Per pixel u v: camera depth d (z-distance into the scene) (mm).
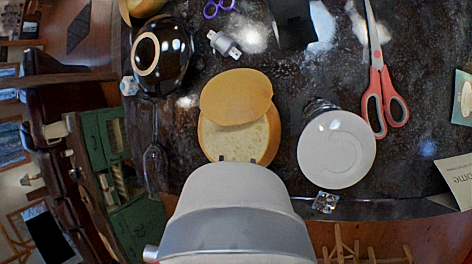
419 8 140
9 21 2346
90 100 1650
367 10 175
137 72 270
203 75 301
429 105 167
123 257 1170
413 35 158
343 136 99
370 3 175
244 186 94
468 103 122
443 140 160
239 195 87
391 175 209
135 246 1335
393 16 165
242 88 225
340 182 107
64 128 988
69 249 2780
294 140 264
